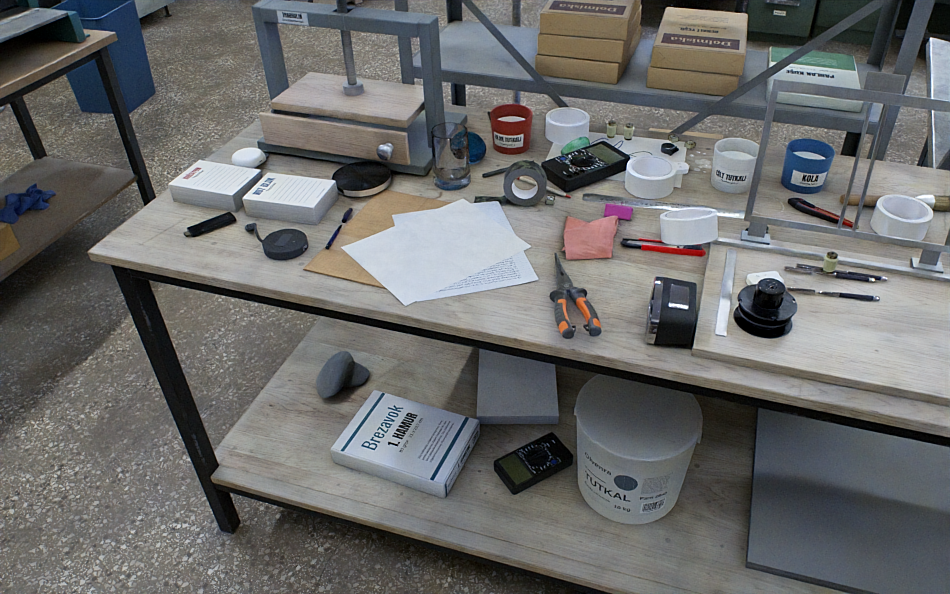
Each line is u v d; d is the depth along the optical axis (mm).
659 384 1179
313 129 1575
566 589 1820
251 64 4470
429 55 1494
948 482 1737
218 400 2317
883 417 1060
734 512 1707
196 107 3998
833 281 1268
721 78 1756
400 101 1588
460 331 1211
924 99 1187
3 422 2244
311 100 1592
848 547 1606
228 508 1897
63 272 2842
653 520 1685
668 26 1861
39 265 2879
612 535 1661
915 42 1549
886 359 1117
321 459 1831
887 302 1223
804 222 1444
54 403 2306
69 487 2057
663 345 1170
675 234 1330
